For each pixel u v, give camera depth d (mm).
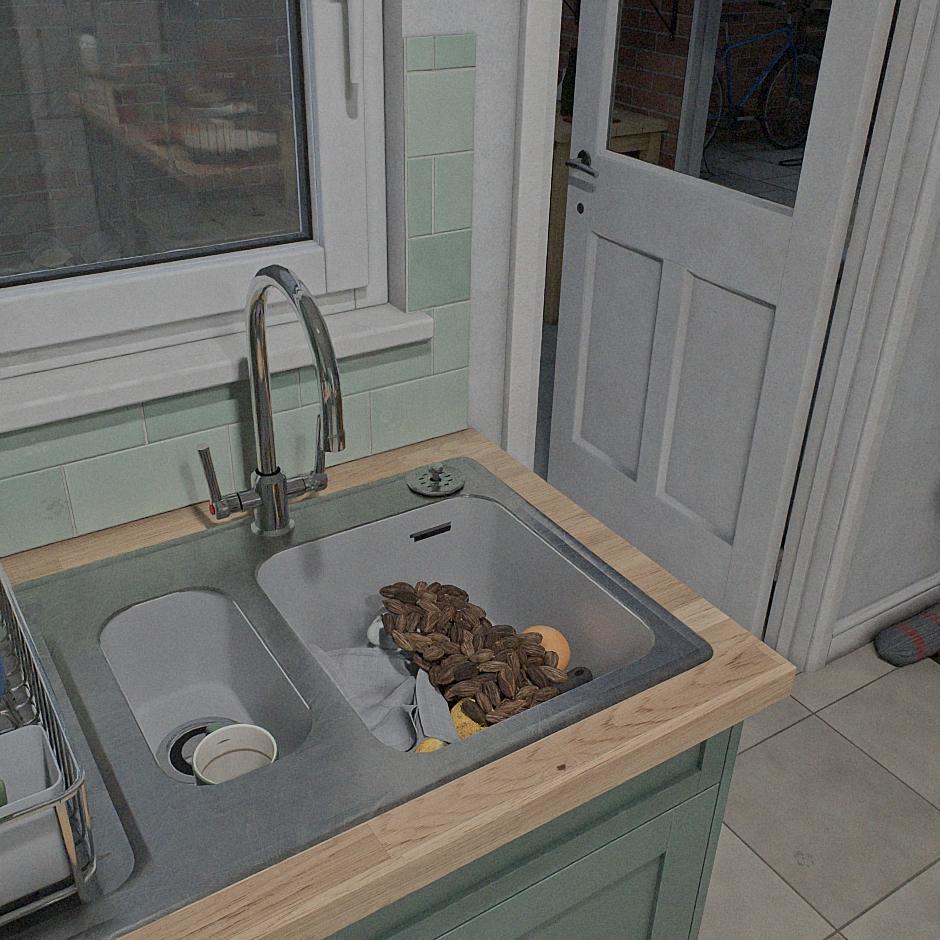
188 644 1160
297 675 1011
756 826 2001
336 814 860
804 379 2112
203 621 1156
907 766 2149
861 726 2250
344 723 954
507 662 1135
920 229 1867
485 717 1084
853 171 1908
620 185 2435
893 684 2373
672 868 1177
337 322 1307
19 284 1113
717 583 2503
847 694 2343
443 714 1098
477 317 1410
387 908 917
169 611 1131
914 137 1813
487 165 1310
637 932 1219
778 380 2166
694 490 2515
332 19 1137
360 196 1252
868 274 1952
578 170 2554
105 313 1142
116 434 1186
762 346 2204
